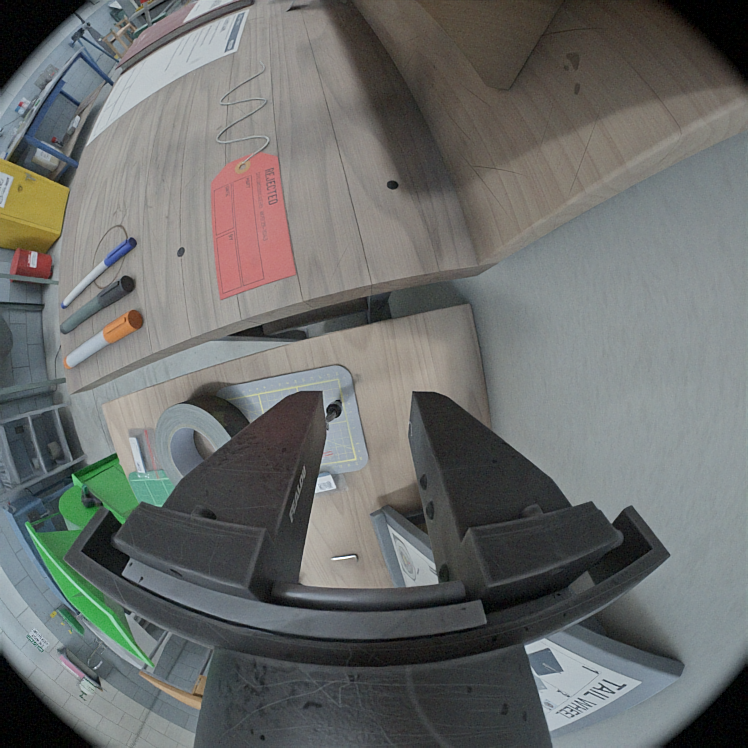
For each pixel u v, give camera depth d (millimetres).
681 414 60
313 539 309
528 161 75
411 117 143
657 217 51
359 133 144
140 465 275
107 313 150
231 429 243
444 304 380
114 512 552
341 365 284
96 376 156
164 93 117
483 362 288
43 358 1024
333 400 284
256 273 154
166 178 139
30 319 855
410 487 304
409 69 117
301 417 87
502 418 265
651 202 51
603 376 112
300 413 90
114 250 133
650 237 59
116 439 283
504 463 66
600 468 119
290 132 141
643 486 82
